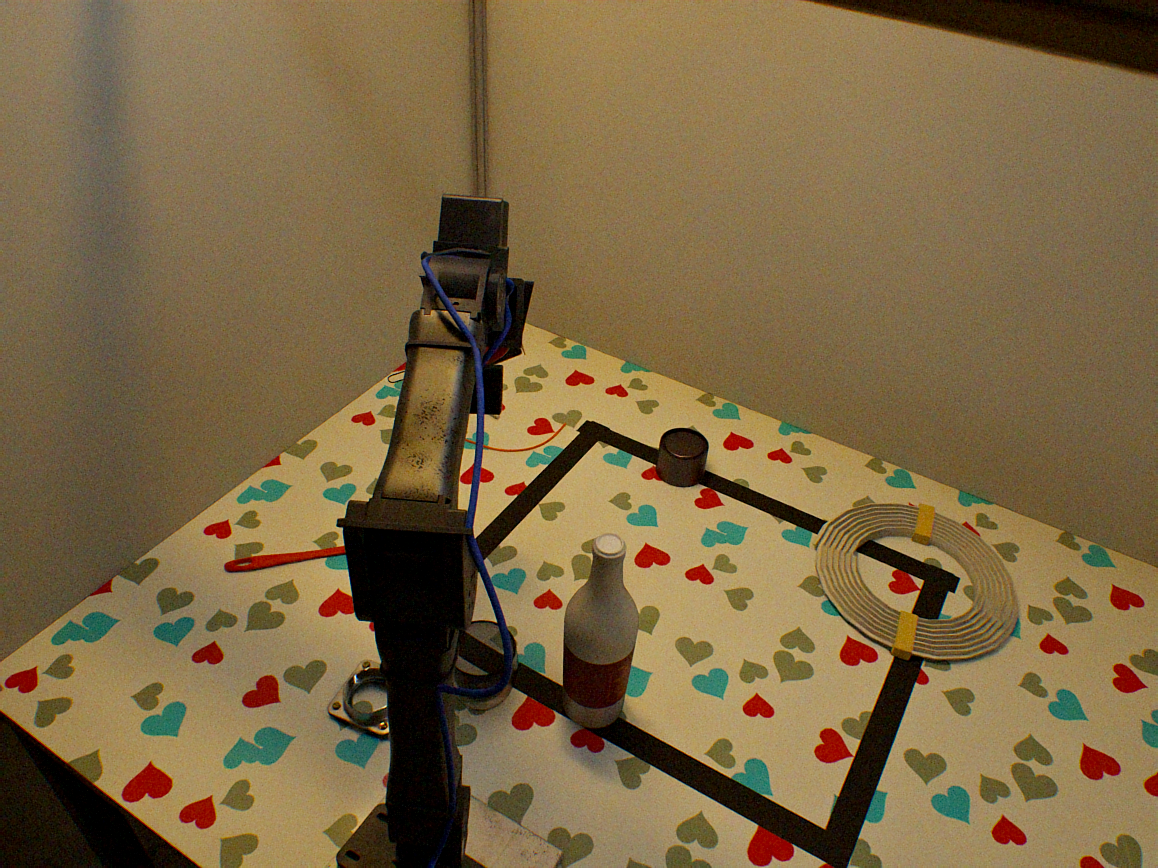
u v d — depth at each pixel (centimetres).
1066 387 124.5
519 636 115.7
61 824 178.2
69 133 91.1
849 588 122.9
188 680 107.5
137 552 120.8
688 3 122.6
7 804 180.5
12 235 89.9
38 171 89.8
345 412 148.1
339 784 98.7
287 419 137.8
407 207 143.9
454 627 69.4
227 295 118.0
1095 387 122.4
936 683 113.9
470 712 106.7
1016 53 105.6
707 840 96.4
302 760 100.6
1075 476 131.0
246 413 129.4
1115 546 133.7
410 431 68.0
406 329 156.3
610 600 93.3
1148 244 109.3
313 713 105.3
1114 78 101.8
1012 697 112.8
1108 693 114.1
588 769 102.0
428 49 134.1
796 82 121.0
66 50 87.6
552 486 137.5
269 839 93.5
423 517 64.4
